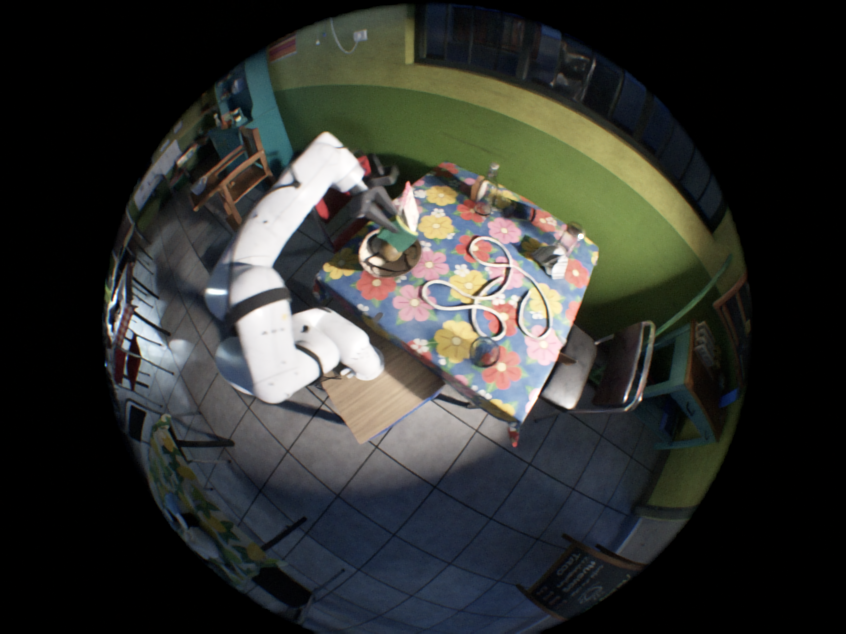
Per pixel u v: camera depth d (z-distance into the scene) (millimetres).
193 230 1861
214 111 1475
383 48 594
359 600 880
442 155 1099
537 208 928
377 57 660
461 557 1061
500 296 781
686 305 749
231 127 1186
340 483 1211
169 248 1800
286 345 310
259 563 469
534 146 779
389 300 766
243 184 1267
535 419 1343
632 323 1134
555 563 905
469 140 934
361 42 561
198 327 1488
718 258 430
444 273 802
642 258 818
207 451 1178
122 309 730
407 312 755
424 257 821
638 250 807
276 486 1166
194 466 1111
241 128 996
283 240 345
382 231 600
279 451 1247
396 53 614
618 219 780
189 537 287
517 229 879
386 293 774
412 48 593
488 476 1249
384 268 784
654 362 1181
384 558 1048
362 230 857
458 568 1028
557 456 1279
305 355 448
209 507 540
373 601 887
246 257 284
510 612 810
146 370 1308
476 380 692
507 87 600
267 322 272
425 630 740
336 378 847
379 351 881
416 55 636
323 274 794
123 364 695
